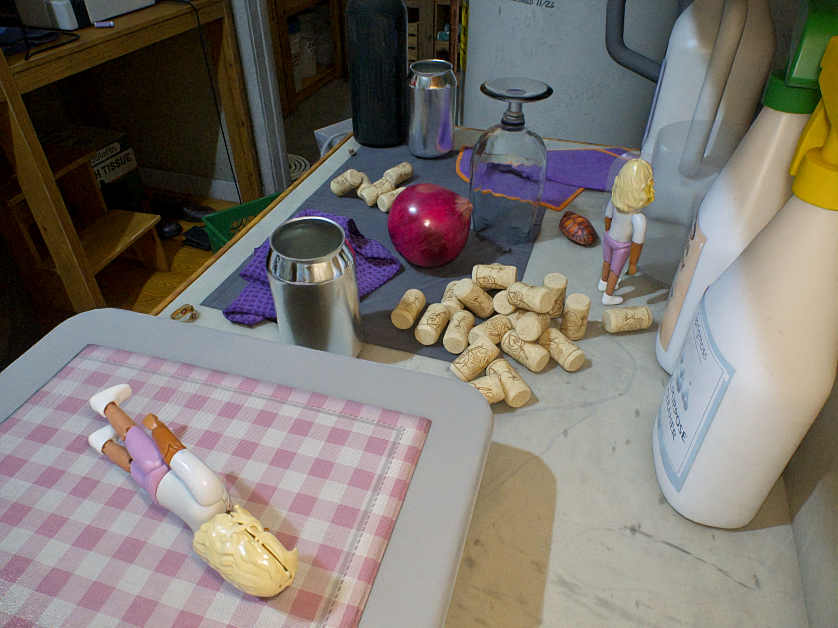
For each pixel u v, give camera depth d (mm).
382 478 300
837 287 284
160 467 255
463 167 780
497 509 386
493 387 434
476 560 358
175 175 2627
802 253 283
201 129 2448
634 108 1364
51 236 1630
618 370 487
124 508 287
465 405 343
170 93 2392
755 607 336
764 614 333
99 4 1683
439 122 768
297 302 427
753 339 301
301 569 263
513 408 454
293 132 3231
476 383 439
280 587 229
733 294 319
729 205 398
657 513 383
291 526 279
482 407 341
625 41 1259
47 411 336
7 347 1571
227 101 2260
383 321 534
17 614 248
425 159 807
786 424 309
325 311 435
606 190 729
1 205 1693
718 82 571
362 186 701
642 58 962
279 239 453
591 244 640
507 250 617
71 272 1698
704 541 368
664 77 644
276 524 280
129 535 276
